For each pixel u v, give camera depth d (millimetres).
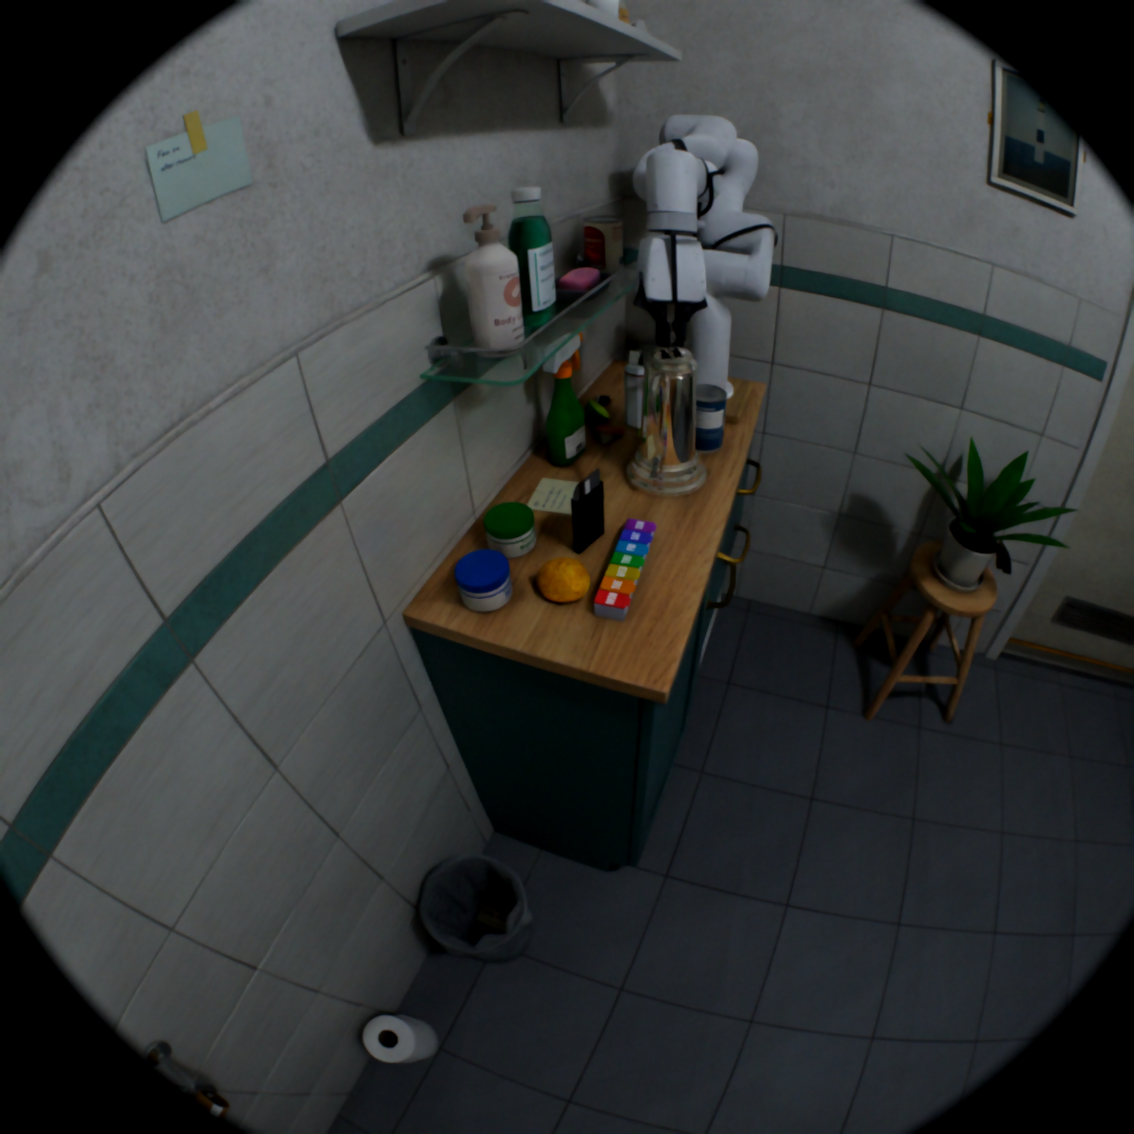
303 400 537
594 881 1240
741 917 1142
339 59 395
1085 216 737
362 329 588
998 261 933
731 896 1185
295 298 492
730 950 1083
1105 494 1195
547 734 884
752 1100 795
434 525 837
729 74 909
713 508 943
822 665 1668
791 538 1669
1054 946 876
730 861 1253
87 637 344
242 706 535
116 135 235
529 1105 823
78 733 336
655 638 750
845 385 1307
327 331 537
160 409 384
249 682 542
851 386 1301
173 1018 404
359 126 470
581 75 859
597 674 715
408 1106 802
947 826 1225
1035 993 798
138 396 359
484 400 884
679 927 1139
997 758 1343
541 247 716
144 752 410
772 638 1760
